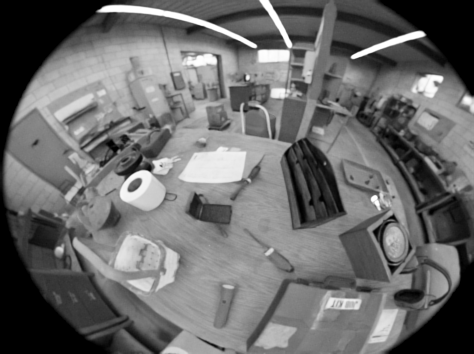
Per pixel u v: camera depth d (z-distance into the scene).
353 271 0.209
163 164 0.475
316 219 0.246
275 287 0.217
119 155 0.611
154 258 0.254
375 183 0.426
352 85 3.169
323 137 1.608
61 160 0.729
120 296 0.421
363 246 0.198
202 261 0.268
